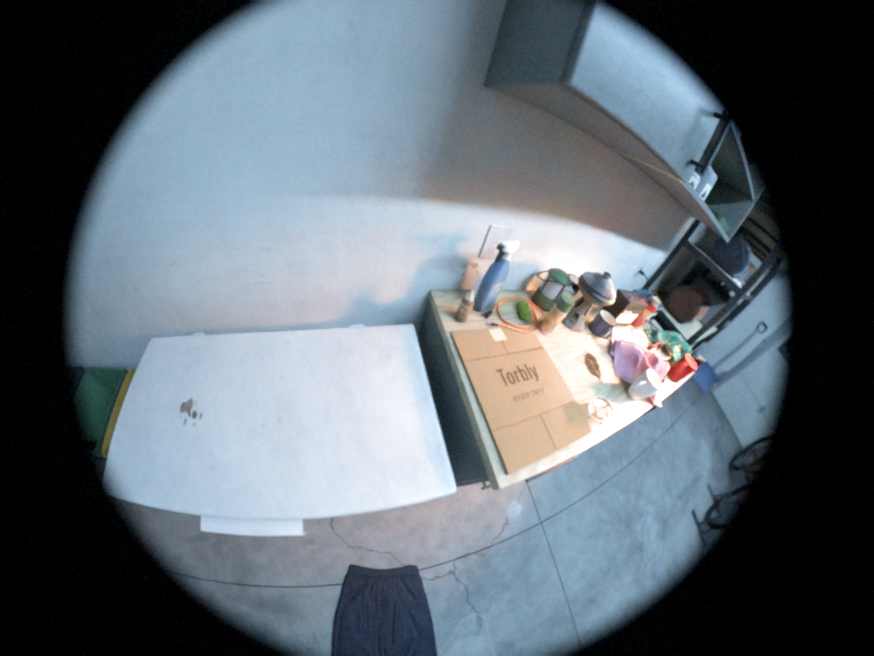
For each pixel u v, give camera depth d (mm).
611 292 651
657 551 786
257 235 492
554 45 176
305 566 691
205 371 472
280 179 415
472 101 379
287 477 378
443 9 223
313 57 253
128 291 432
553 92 239
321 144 388
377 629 536
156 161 264
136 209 305
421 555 836
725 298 1002
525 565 825
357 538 844
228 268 528
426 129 414
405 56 290
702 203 392
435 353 770
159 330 584
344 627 514
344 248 596
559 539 926
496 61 295
